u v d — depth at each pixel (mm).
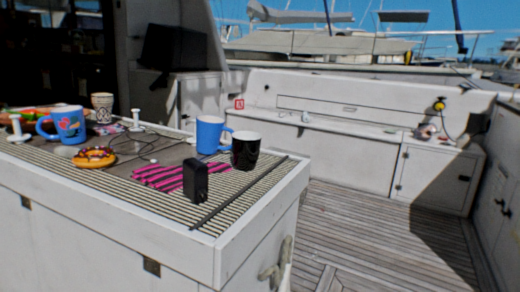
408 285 1411
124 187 687
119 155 870
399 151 2323
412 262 1573
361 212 2046
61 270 814
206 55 2544
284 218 851
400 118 2398
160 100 2260
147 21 2416
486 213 1803
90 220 654
